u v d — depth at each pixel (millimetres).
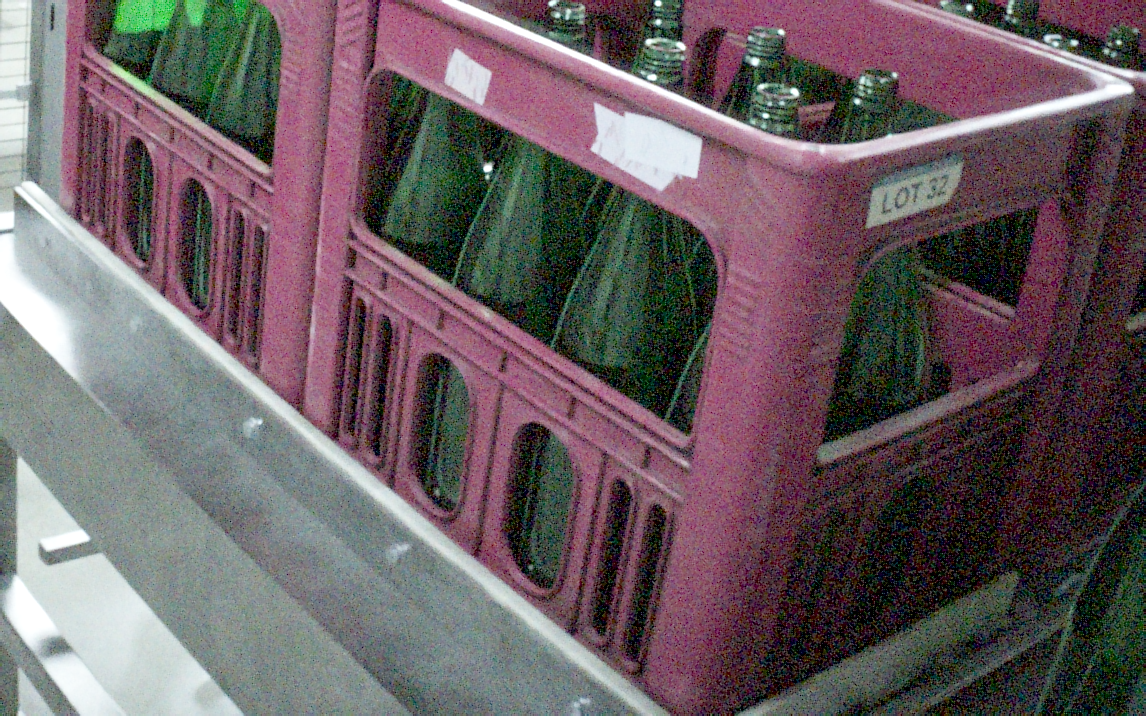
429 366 1026
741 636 792
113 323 1299
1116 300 929
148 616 1929
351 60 1022
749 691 813
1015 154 830
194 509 1059
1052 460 954
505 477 927
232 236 1176
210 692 1797
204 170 1198
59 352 1253
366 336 1039
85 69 1371
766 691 842
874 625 889
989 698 881
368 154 1031
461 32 939
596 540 869
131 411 1175
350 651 914
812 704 835
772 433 758
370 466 1053
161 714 1750
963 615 909
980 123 790
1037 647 930
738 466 768
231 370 1154
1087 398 945
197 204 1275
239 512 1058
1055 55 937
